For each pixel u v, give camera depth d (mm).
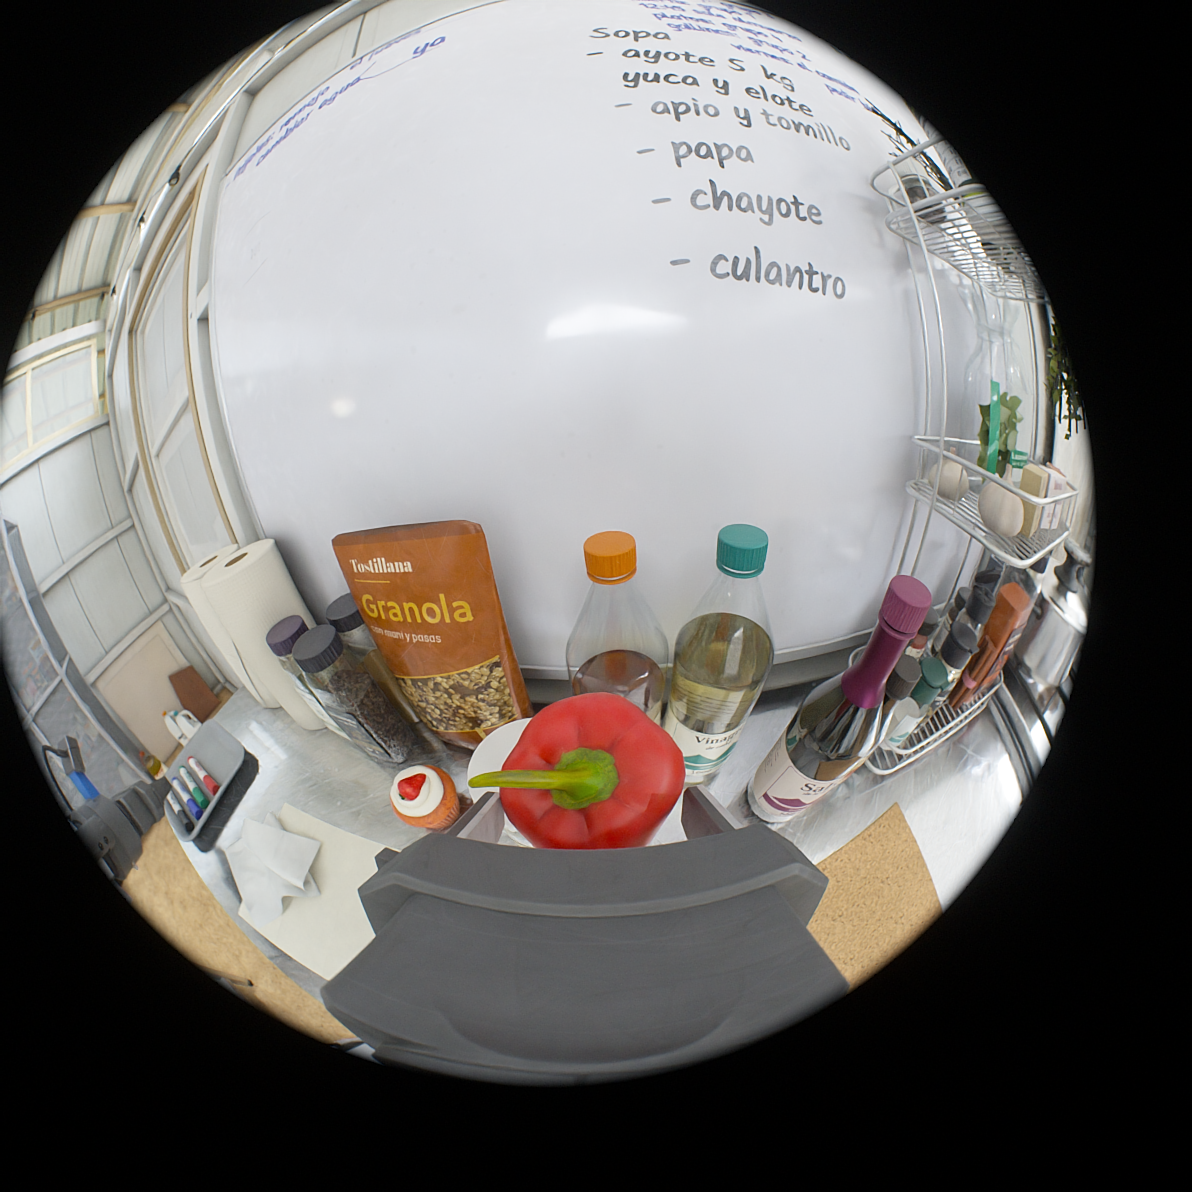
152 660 897
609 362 214
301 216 178
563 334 211
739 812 192
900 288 103
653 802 83
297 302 227
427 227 185
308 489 326
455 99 108
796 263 139
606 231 169
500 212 173
